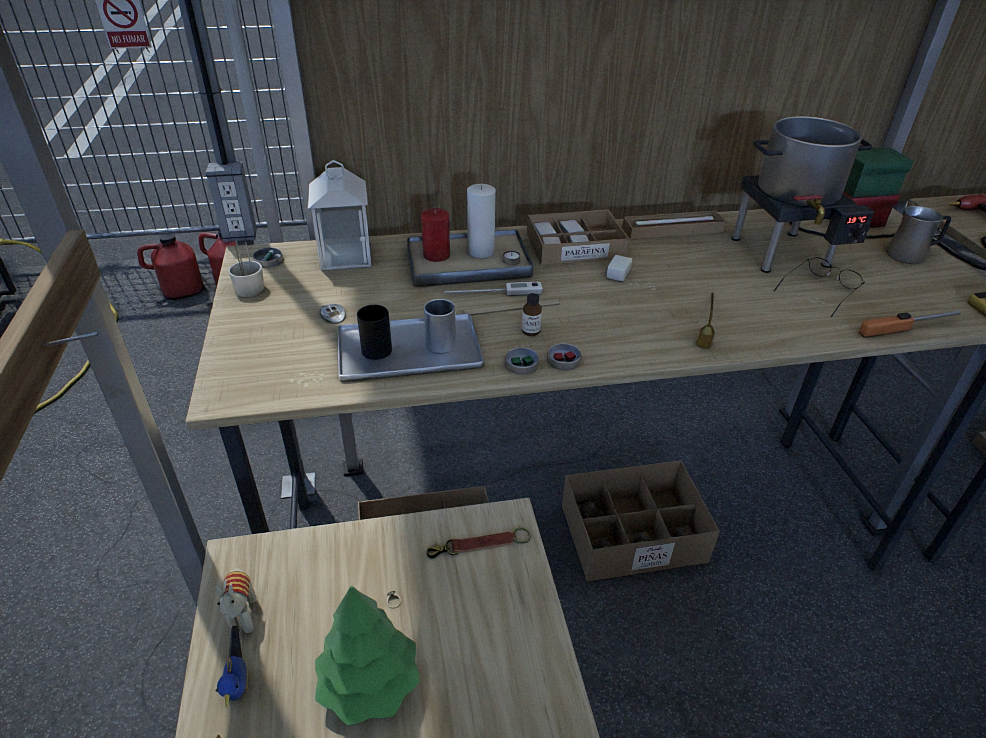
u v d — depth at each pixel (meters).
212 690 0.909
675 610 1.857
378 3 1.444
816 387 2.600
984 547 2.039
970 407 1.580
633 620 1.831
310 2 1.420
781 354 1.322
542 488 2.183
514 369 1.256
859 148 1.465
